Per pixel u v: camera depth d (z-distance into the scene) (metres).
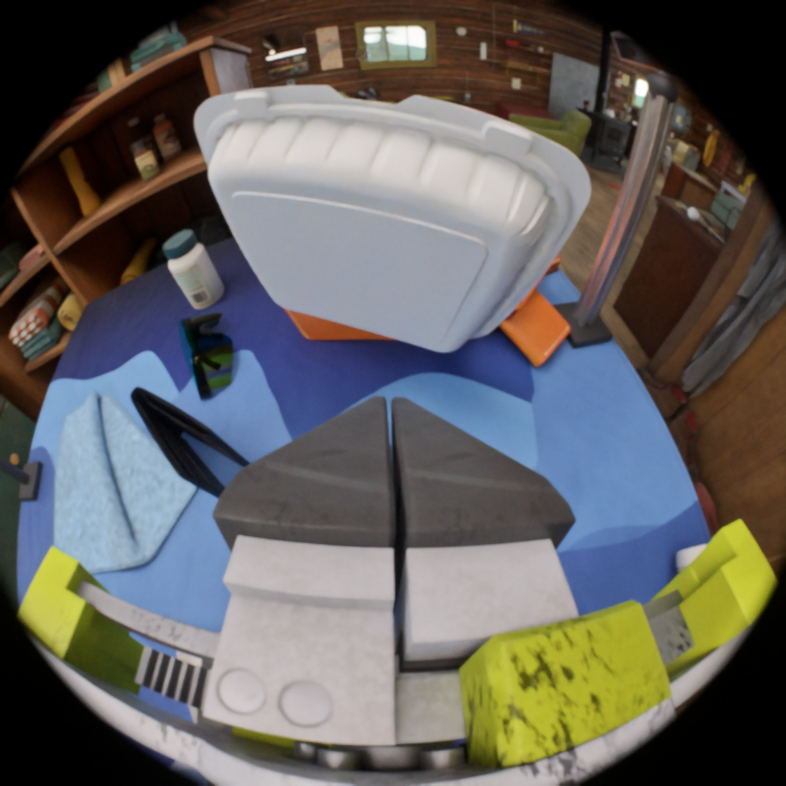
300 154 0.103
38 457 0.283
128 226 0.681
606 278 0.251
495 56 2.435
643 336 1.331
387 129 0.102
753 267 0.491
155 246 0.725
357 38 2.137
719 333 0.741
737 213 0.738
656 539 0.198
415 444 0.065
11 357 0.521
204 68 0.253
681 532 0.194
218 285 0.387
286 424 0.288
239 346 0.345
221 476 0.264
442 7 1.788
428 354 0.318
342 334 0.315
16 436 0.552
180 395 0.316
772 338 0.508
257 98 0.088
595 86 2.588
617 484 0.231
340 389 0.303
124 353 0.367
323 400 0.298
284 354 0.332
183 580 0.212
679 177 1.630
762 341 0.560
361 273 0.169
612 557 0.199
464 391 0.292
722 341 0.688
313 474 0.051
